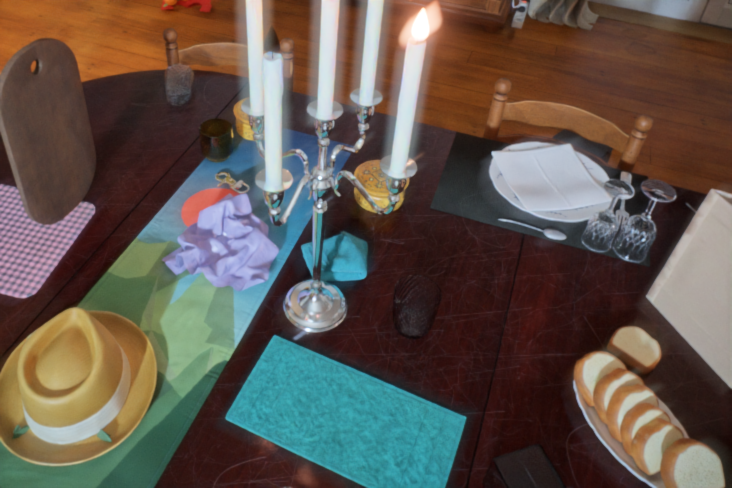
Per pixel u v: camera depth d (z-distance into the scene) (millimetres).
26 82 1190
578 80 3259
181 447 1027
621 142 1607
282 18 3741
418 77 816
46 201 1333
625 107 3082
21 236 1367
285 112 1724
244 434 1044
